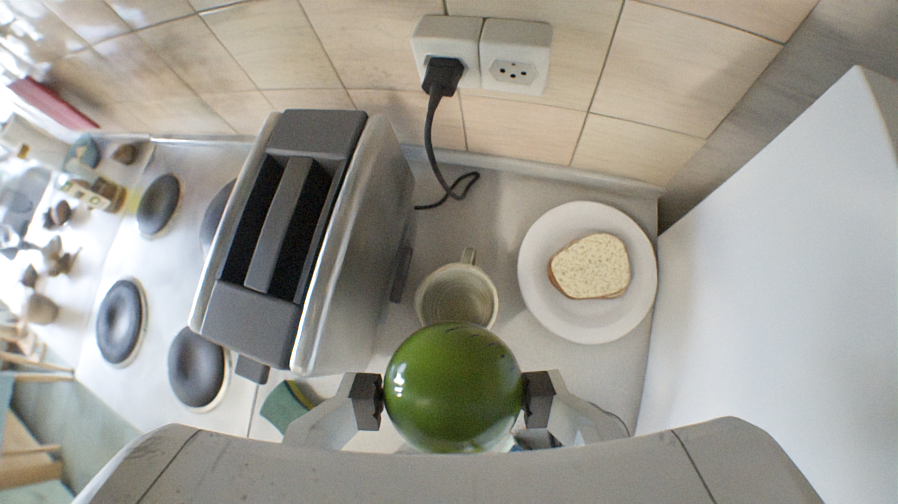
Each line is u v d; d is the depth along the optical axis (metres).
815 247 0.164
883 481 0.081
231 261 0.326
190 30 0.320
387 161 0.370
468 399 0.103
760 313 0.213
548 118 0.391
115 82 0.440
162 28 0.315
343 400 0.111
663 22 0.225
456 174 0.528
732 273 0.264
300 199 0.334
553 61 0.305
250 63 0.379
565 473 0.074
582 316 0.435
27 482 1.030
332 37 0.325
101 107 0.537
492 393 0.106
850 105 0.134
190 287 0.524
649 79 0.288
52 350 1.531
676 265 0.387
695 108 0.300
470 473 0.075
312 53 0.353
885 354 0.100
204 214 0.562
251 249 0.356
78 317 0.540
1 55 0.354
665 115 0.326
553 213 0.473
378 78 0.383
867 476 0.090
